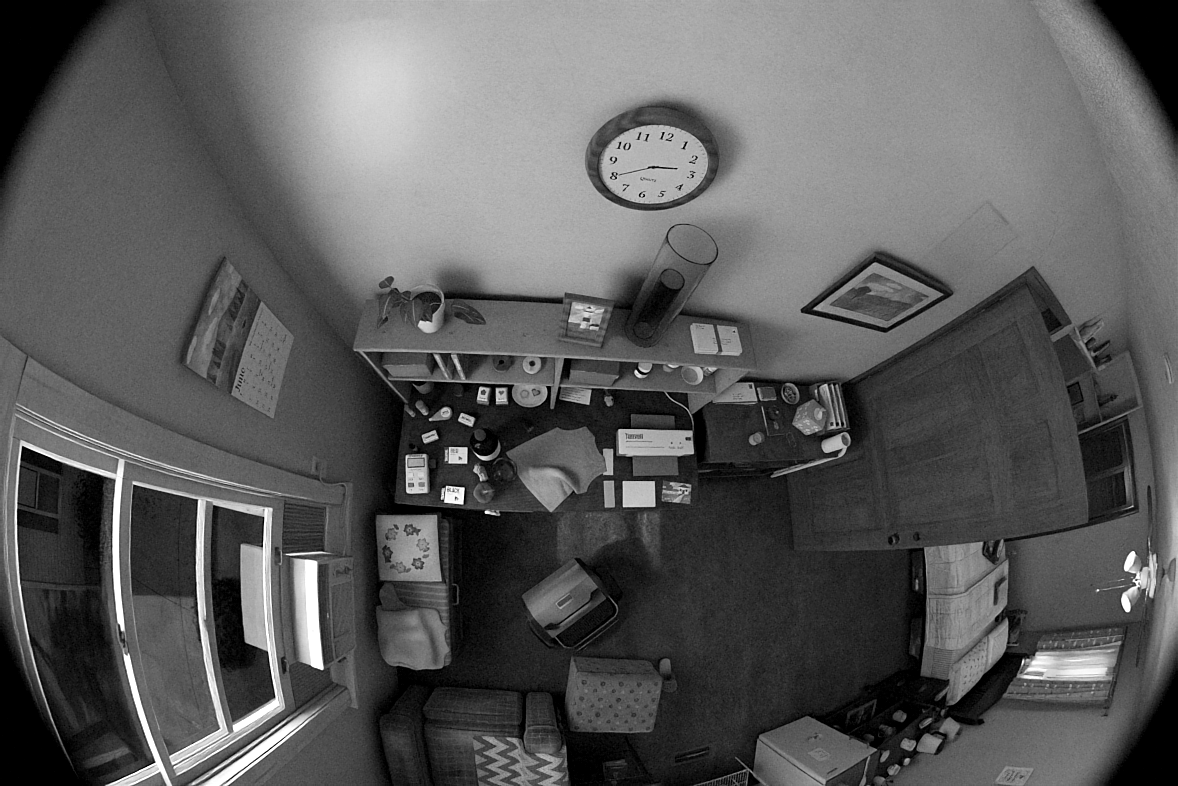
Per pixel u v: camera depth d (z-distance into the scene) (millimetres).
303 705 733
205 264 478
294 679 752
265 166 477
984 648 1520
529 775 1079
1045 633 1341
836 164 577
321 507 1204
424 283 995
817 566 2286
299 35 250
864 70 351
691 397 1632
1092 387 1376
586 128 564
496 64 420
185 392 467
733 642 2018
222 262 518
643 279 1030
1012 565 2233
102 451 229
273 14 184
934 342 1259
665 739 1719
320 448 1122
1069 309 751
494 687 1702
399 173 612
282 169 504
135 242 250
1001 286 802
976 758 672
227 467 604
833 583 2260
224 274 536
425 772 1080
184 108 231
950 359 1174
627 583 2058
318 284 917
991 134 331
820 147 546
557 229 831
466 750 1206
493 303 1053
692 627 2020
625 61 429
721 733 1768
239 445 669
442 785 1065
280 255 755
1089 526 1217
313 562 916
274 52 254
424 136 538
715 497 2332
